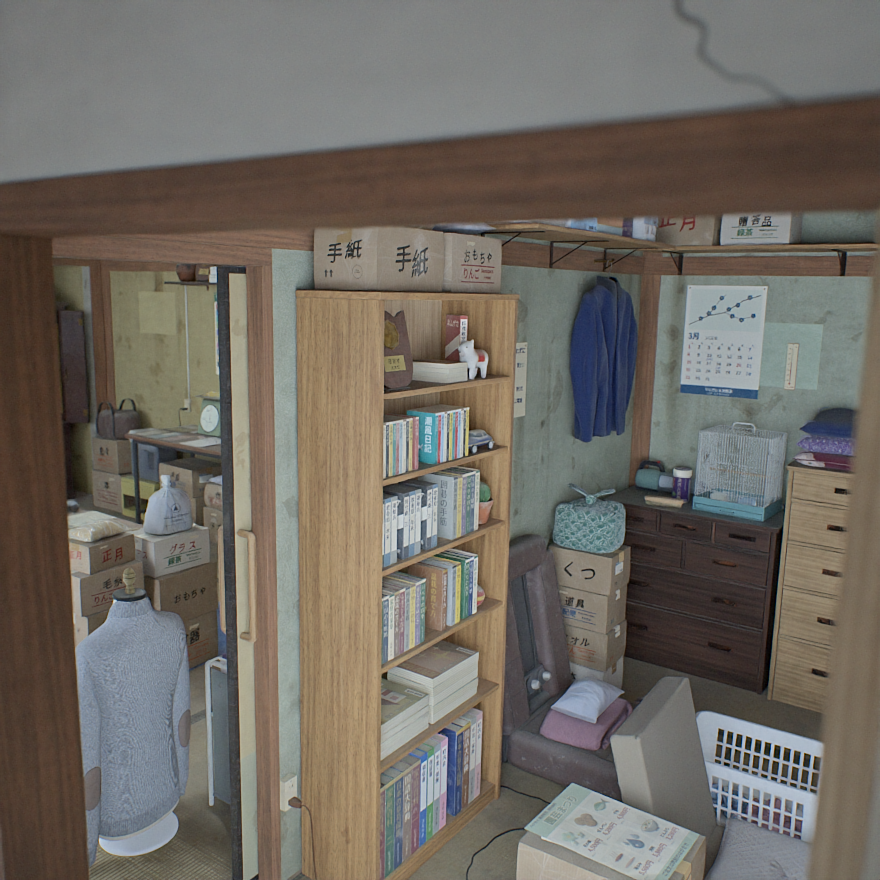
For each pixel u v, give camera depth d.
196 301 6.256
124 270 6.670
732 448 4.157
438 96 0.561
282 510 2.350
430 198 0.568
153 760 2.658
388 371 2.230
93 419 7.001
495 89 0.536
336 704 2.396
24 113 0.832
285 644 2.425
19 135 0.842
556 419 3.688
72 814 1.145
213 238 2.026
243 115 0.664
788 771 2.961
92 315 6.817
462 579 2.663
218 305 2.191
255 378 2.246
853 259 3.729
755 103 0.450
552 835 2.125
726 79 0.457
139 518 6.074
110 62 0.747
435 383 2.449
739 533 3.757
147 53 0.718
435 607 2.581
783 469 4.033
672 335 4.252
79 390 6.793
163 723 2.689
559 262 3.507
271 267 2.202
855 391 3.809
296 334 2.314
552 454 3.696
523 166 0.526
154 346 6.607
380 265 2.154
